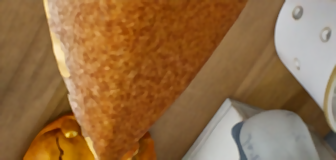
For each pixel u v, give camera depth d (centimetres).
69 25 24.7
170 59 26.1
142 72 25.2
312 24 34.8
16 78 34.1
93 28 23.5
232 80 40.7
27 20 31.9
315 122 47.2
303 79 36.9
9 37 32.2
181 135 42.4
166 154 43.2
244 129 9.7
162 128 41.3
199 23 26.0
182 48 26.3
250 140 9.4
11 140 37.0
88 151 36.2
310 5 35.4
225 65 39.5
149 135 39.8
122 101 25.7
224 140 40.5
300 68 36.6
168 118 40.8
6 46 32.5
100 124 26.4
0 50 32.5
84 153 36.2
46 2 25.7
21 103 35.4
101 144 27.3
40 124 37.0
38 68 34.2
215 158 40.8
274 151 9.0
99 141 27.2
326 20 33.9
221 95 41.2
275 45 39.7
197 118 41.9
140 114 27.3
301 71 36.6
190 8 24.9
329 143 50.5
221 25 27.4
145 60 24.9
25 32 32.4
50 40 33.3
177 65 26.8
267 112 9.9
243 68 40.3
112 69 24.4
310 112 46.1
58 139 35.9
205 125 42.7
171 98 28.2
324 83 33.8
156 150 42.5
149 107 27.4
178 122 41.4
